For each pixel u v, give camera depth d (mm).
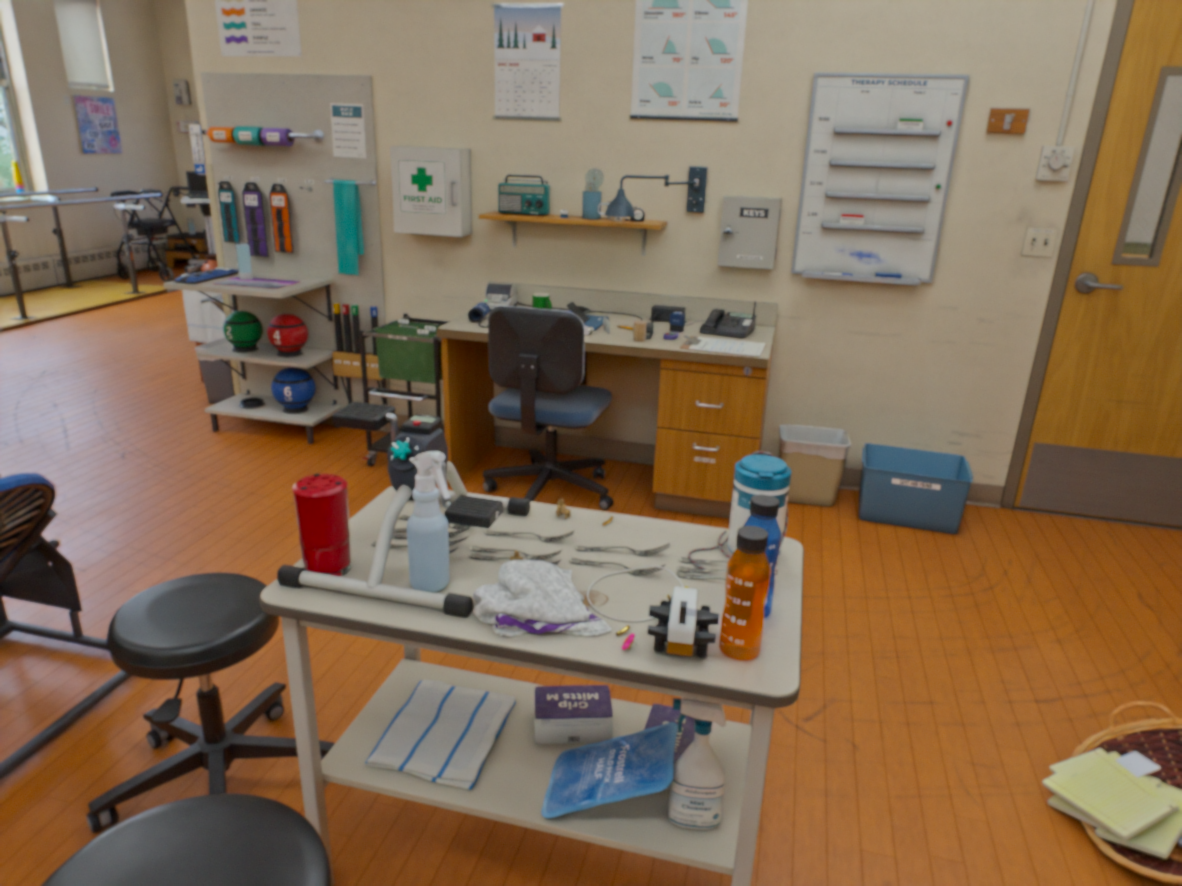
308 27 3759
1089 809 1921
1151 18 2970
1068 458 3558
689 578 1559
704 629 1325
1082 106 3118
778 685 1266
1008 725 2314
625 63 3472
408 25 3644
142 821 1071
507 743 1757
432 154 3679
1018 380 3509
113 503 3466
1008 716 2351
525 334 3202
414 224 3813
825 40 3258
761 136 3436
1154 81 3030
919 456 3660
